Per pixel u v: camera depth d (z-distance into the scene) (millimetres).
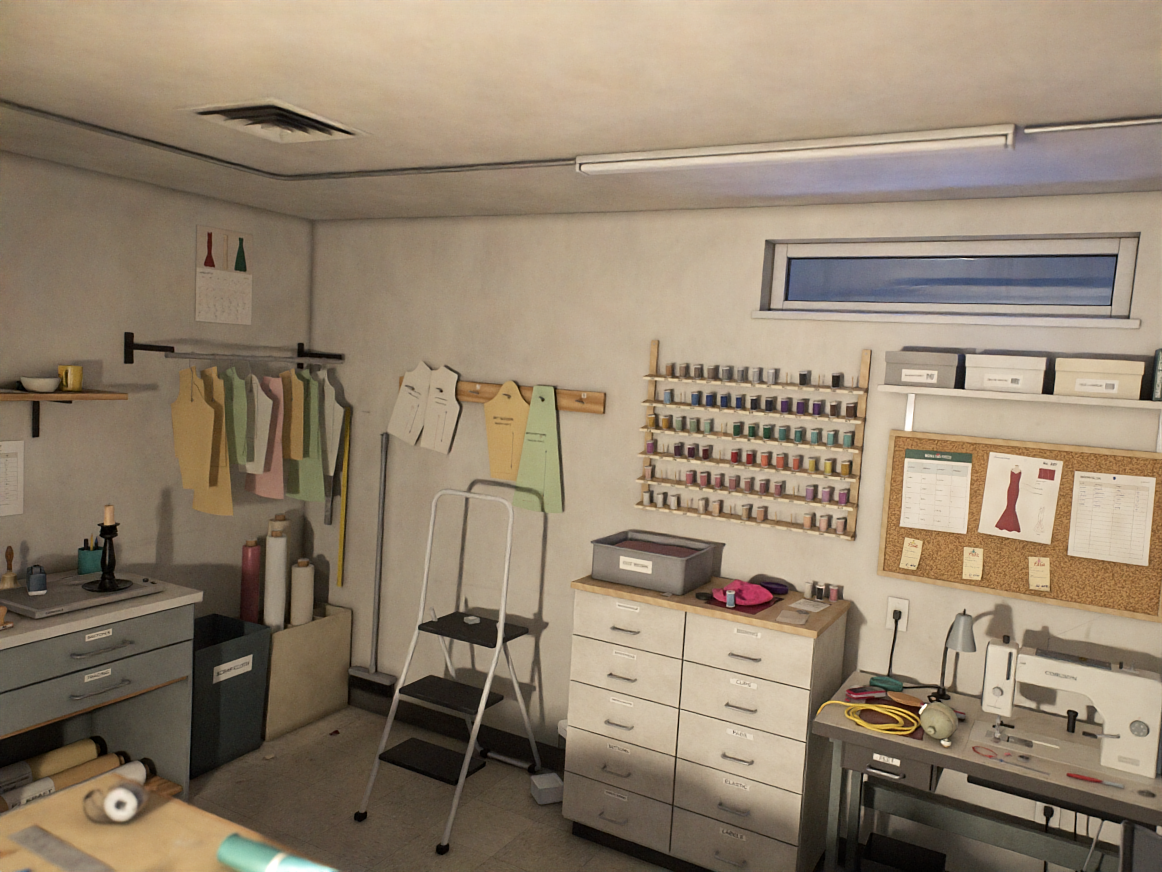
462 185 3319
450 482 4191
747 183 2979
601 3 1557
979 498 3065
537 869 3211
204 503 3867
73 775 3355
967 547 3090
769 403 3348
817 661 2953
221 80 2176
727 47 1733
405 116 2389
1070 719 2808
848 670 3323
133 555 3854
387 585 4414
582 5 1571
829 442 3250
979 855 3137
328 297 4512
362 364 4423
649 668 3189
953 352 3093
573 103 2168
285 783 3727
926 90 1928
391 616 4410
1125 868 2094
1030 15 1517
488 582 4111
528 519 3987
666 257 3598
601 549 3347
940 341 3112
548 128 2417
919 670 3200
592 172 2723
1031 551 2996
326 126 2551
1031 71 1784
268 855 1550
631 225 3668
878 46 1687
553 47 1789
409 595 4347
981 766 2534
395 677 4383
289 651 4161
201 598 3403
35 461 3464
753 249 3421
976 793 3130
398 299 4291
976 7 1494
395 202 3805
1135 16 1506
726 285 3480
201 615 4183
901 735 2690
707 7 1548
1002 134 2158
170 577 4020
